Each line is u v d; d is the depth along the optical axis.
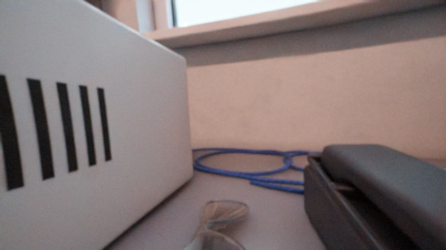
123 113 0.155
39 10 0.106
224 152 0.458
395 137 0.397
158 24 0.604
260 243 0.149
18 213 0.096
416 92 0.381
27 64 0.099
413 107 0.384
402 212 0.080
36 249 0.104
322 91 0.425
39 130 0.102
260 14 0.379
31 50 0.101
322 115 0.430
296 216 0.184
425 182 0.091
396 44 0.382
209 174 0.309
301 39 0.426
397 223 0.084
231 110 0.489
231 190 0.245
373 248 0.090
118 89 0.150
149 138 0.185
